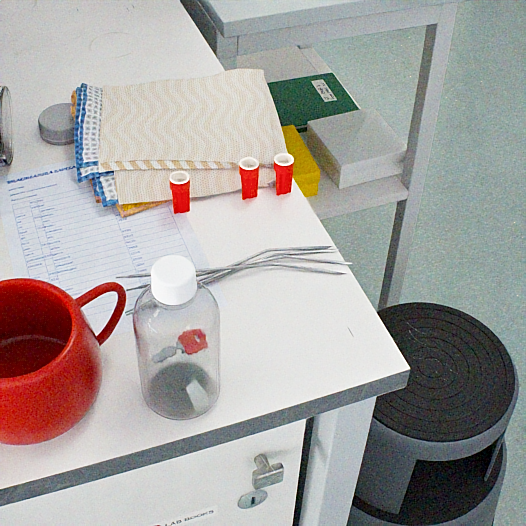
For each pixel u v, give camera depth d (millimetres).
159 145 822
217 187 814
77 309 618
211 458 763
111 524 786
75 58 989
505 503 1575
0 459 611
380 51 2691
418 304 1370
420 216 2141
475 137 2380
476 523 1350
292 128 1472
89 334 618
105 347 687
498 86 2570
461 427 1204
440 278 1992
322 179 1458
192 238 776
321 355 685
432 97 1308
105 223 789
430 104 1317
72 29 1037
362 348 690
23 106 920
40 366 667
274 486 844
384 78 2579
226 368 674
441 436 1193
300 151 1428
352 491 865
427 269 2012
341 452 795
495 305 1934
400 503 1297
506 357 1295
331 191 1437
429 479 1365
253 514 872
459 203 2179
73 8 1075
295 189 826
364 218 2133
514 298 1949
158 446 625
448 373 1272
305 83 1635
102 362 644
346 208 1416
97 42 1014
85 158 814
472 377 1267
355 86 2544
